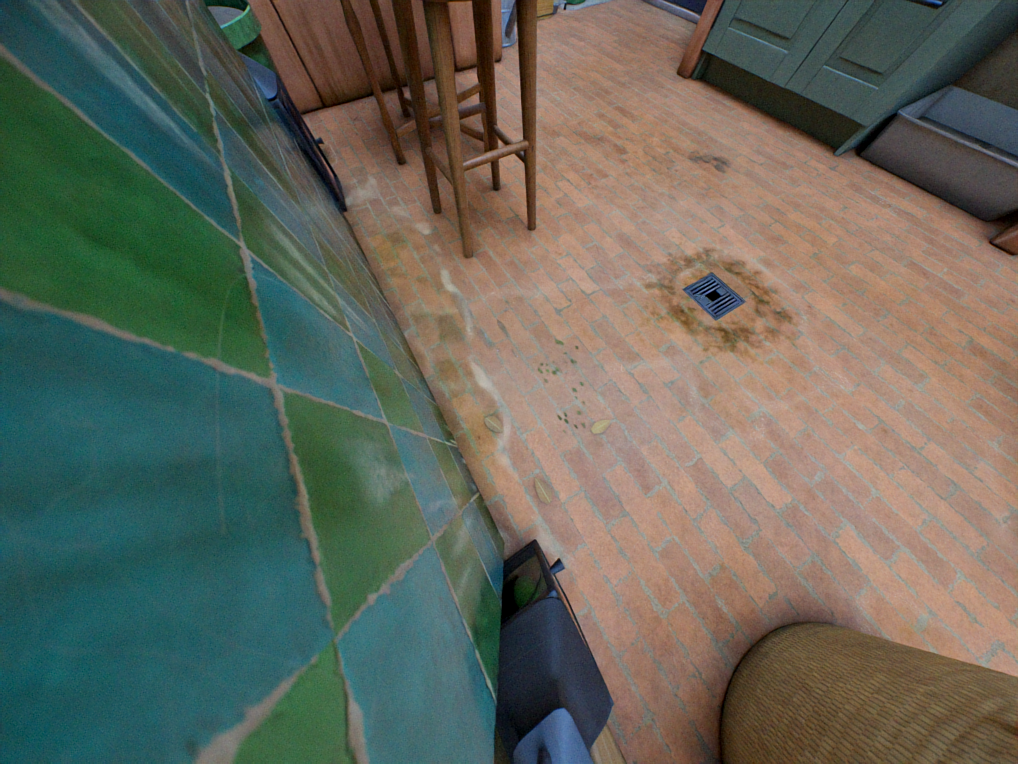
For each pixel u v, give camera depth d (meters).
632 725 0.336
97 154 0.081
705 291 0.672
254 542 0.066
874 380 0.525
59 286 0.055
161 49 0.162
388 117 0.722
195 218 0.109
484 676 0.139
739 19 0.860
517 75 1.069
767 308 0.597
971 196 0.702
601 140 0.875
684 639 0.370
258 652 0.055
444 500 0.232
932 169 0.731
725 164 0.817
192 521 0.056
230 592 0.056
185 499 0.057
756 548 0.412
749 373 0.532
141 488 0.051
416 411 0.308
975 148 0.662
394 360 0.339
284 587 0.067
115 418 0.053
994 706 0.212
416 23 0.914
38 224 0.057
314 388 0.128
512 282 0.632
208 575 0.054
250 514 0.068
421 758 0.079
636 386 0.523
